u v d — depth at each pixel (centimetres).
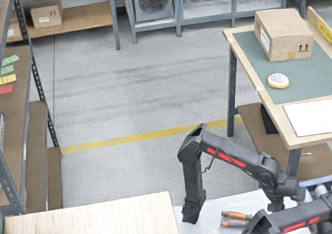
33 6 418.7
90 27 422.9
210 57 406.1
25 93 225.6
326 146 277.4
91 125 346.9
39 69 410.8
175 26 452.1
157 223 62.2
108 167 312.5
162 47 423.7
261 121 299.3
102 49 428.5
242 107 311.3
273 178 135.4
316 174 260.7
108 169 311.1
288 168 213.5
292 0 446.9
